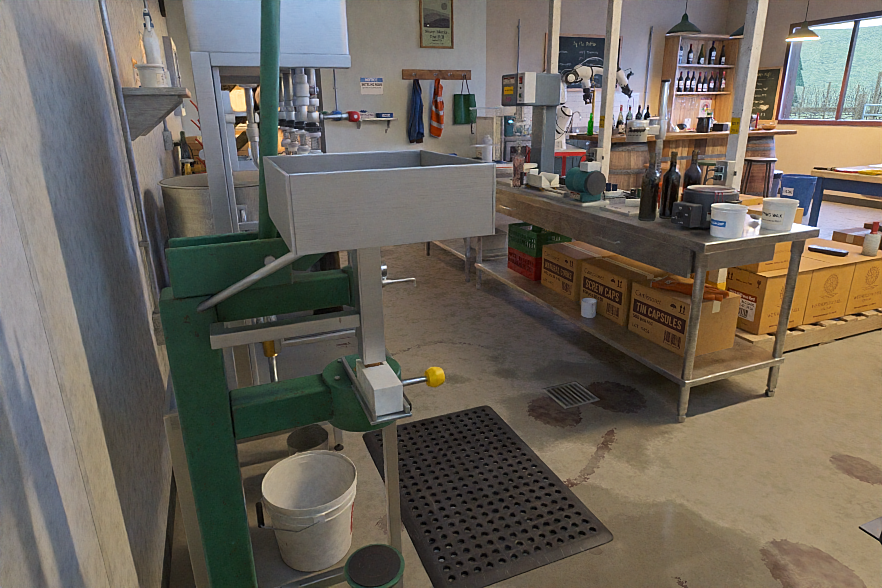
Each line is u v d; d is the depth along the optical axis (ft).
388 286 13.840
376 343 2.685
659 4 26.518
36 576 2.284
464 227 2.024
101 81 5.320
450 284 13.930
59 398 2.868
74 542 2.793
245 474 6.785
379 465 6.883
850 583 5.135
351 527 5.560
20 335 2.468
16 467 2.237
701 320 8.114
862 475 6.614
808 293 9.833
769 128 20.570
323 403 2.893
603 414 7.991
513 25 24.048
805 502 6.181
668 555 5.481
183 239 2.587
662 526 5.858
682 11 27.119
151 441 5.320
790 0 25.158
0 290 2.321
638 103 27.654
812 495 6.289
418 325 11.342
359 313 2.635
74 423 3.050
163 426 6.185
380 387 2.517
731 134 8.681
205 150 3.378
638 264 9.995
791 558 5.425
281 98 5.394
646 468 6.794
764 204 7.557
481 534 5.763
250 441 7.458
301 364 4.722
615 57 11.075
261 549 5.625
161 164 10.266
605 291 9.734
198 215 7.054
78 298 3.481
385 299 12.905
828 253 10.523
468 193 1.992
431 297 12.998
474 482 6.557
